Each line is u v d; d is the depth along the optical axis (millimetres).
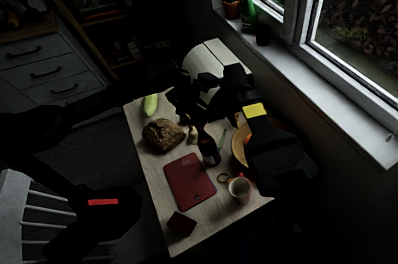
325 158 757
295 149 326
